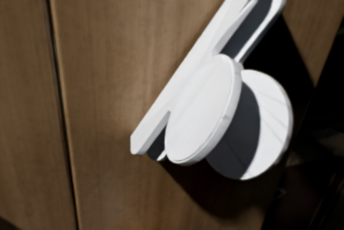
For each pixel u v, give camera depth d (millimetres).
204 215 272
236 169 153
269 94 147
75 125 191
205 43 163
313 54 201
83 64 170
